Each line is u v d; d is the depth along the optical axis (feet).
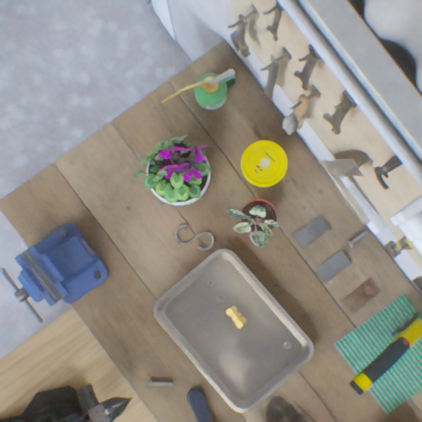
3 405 8.612
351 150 6.433
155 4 10.666
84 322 8.090
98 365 8.635
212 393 8.049
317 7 4.657
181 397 8.047
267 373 8.055
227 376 8.054
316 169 8.178
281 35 6.032
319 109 6.466
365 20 4.674
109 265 8.122
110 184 8.169
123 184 8.169
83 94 11.045
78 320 8.663
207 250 8.133
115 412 7.161
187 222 8.158
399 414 8.038
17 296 7.904
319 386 8.053
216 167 8.179
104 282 8.112
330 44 4.758
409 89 4.630
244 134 8.198
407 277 8.149
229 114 8.210
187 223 8.153
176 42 11.087
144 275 8.116
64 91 11.047
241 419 8.034
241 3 6.444
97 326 8.087
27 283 7.736
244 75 8.233
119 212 8.153
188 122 8.205
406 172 5.550
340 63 4.716
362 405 8.043
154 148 8.190
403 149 4.682
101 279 8.067
